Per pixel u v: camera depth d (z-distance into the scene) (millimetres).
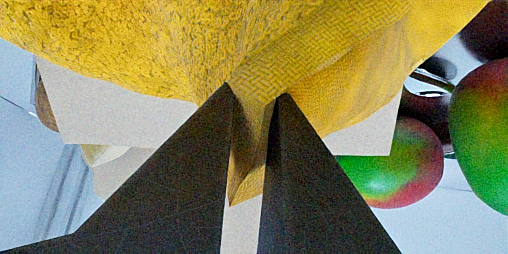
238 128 82
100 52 164
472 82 246
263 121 75
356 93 108
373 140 257
